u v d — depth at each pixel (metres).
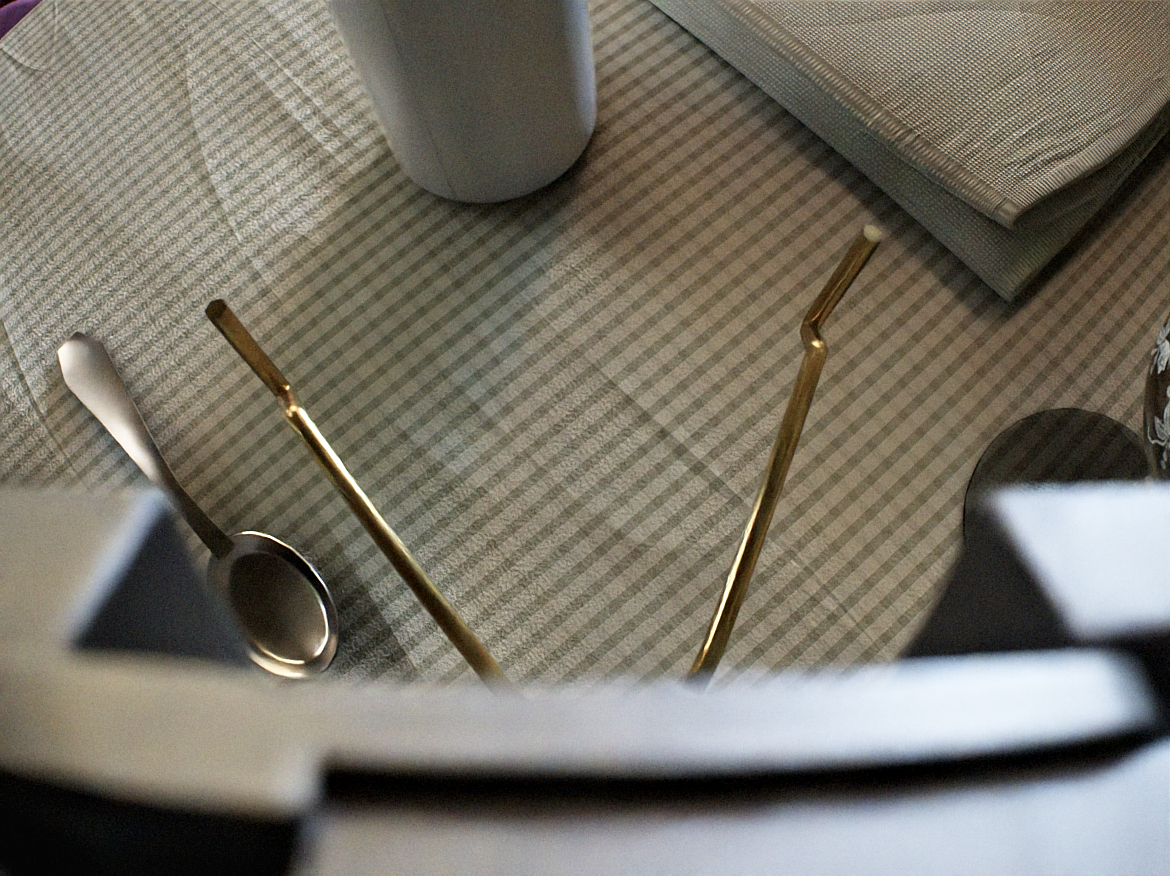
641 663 0.240
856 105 0.269
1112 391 0.256
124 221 0.293
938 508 0.248
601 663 0.241
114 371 0.271
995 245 0.262
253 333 0.276
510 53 0.217
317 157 0.295
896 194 0.273
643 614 0.244
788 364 0.263
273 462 0.262
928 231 0.274
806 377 0.154
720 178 0.284
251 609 0.246
